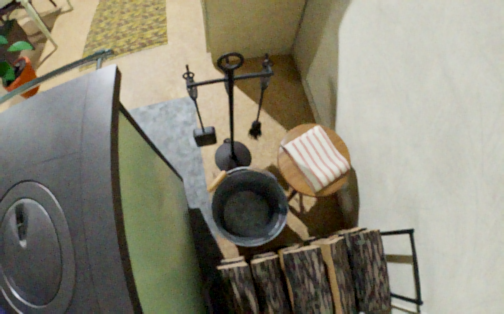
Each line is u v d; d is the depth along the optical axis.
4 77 0.850
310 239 0.912
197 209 1.081
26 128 0.293
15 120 0.296
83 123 0.303
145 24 1.390
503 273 0.275
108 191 0.279
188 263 0.715
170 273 0.501
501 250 0.291
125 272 0.257
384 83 0.651
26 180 0.270
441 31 0.369
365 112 0.799
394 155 0.681
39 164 0.279
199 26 1.400
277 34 1.178
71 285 0.237
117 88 0.340
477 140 0.355
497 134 0.298
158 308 0.360
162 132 1.173
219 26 1.046
